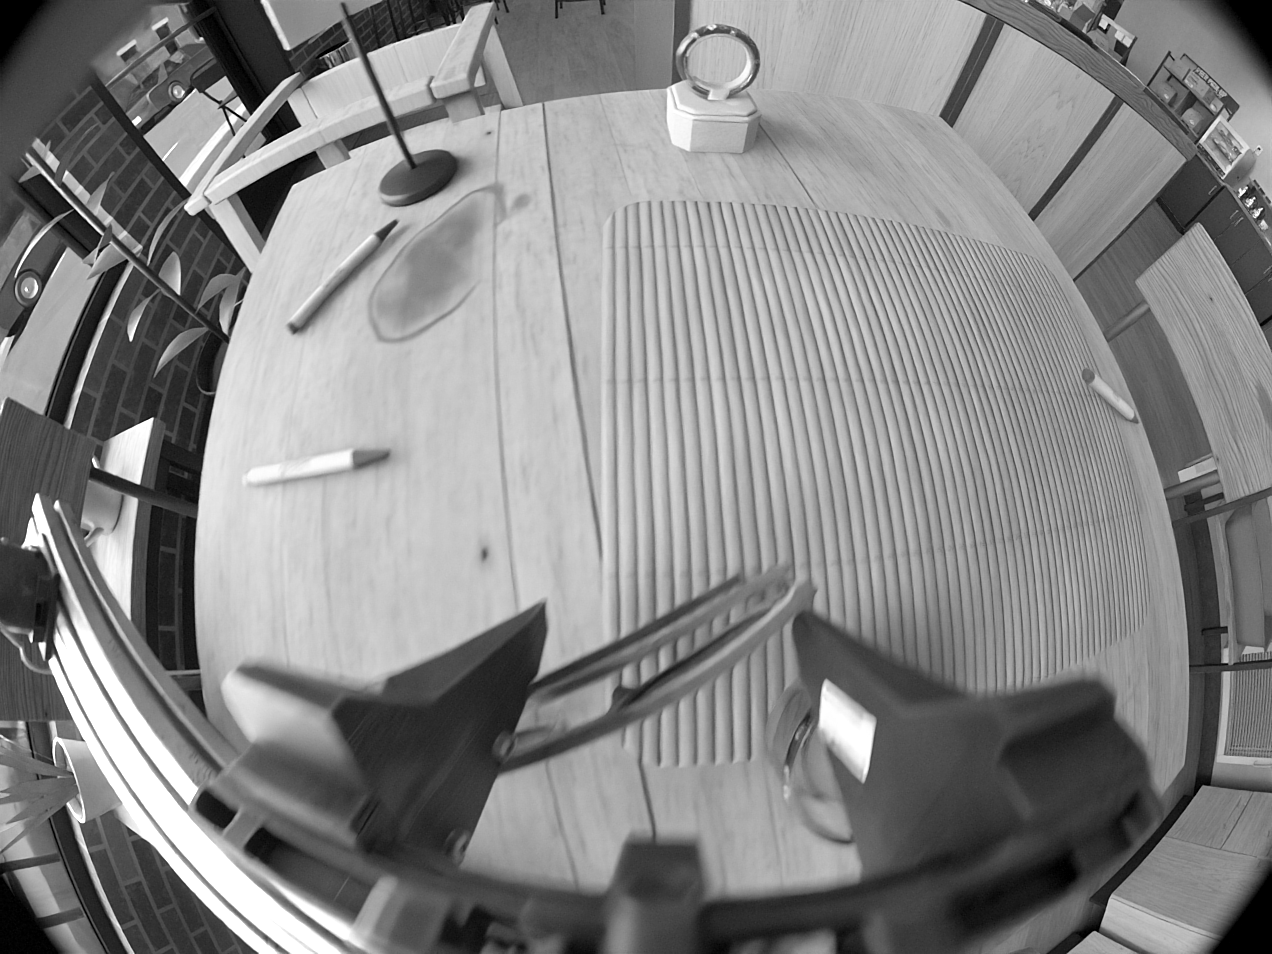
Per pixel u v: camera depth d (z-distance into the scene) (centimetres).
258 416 17.7
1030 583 14.1
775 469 16.0
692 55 34.4
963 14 22.9
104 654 9.8
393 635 14.6
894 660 7.6
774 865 11.6
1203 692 58.2
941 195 22.4
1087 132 32.1
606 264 19.1
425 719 6.3
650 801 12.8
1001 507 15.2
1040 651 13.1
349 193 23.2
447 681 7.3
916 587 14.4
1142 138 26.7
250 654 14.0
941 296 18.7
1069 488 15.3
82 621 10.0
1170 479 88.6
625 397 16.9
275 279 20.9
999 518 15.1
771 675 13.7
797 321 18.0
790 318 18.1
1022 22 20.2
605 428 16.6
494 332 18.6
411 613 14.9
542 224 20.8
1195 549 78.2
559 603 15.0
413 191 21.3
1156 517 14.9
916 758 5.3
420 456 16.8
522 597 15.1
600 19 189.2
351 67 39.0
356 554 15.6
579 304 19.0
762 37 31.8
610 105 25.1
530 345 18.3
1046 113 32.4
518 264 19.9
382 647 14.4
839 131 24.4
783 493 15.7
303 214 23.0
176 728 10.8
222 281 60.3
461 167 23.0
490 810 12.5
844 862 11.4
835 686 8.5
